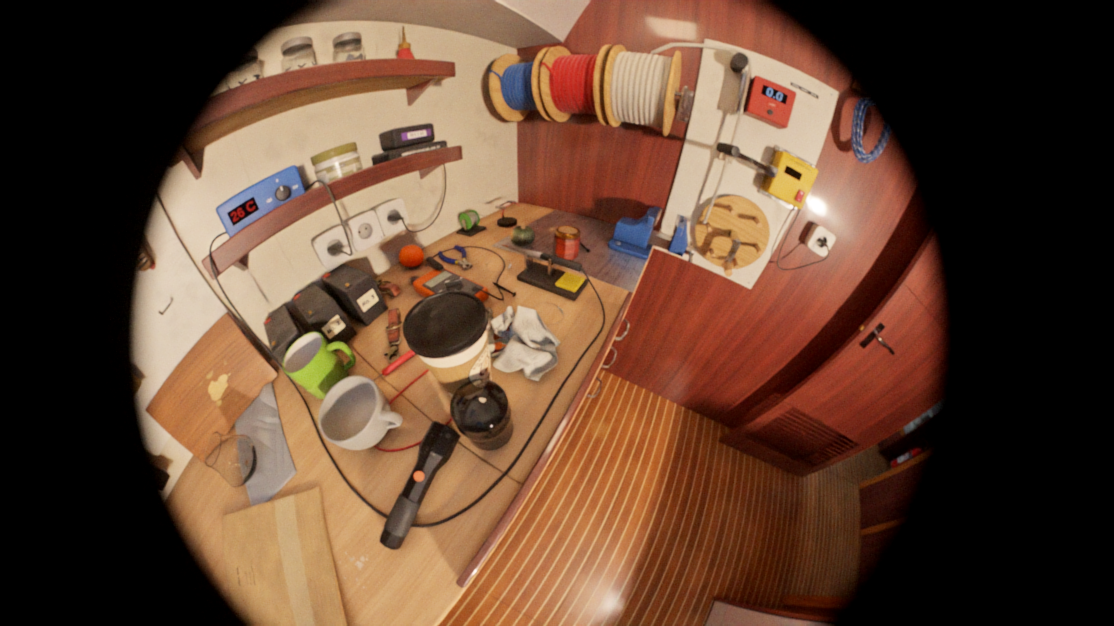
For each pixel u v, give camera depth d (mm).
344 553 165
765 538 673
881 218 209
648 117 388
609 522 858
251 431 232
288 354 256
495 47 410
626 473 1009
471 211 684
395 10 144
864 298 364
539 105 456
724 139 416
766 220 473
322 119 234
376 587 148
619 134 575
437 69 272
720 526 778
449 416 308
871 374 363
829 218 348
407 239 581
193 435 140
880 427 370
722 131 404
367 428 227
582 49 407
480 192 736
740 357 845
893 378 288
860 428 457
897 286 207
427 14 191
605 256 617
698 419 1187
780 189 376
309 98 167
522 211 854
